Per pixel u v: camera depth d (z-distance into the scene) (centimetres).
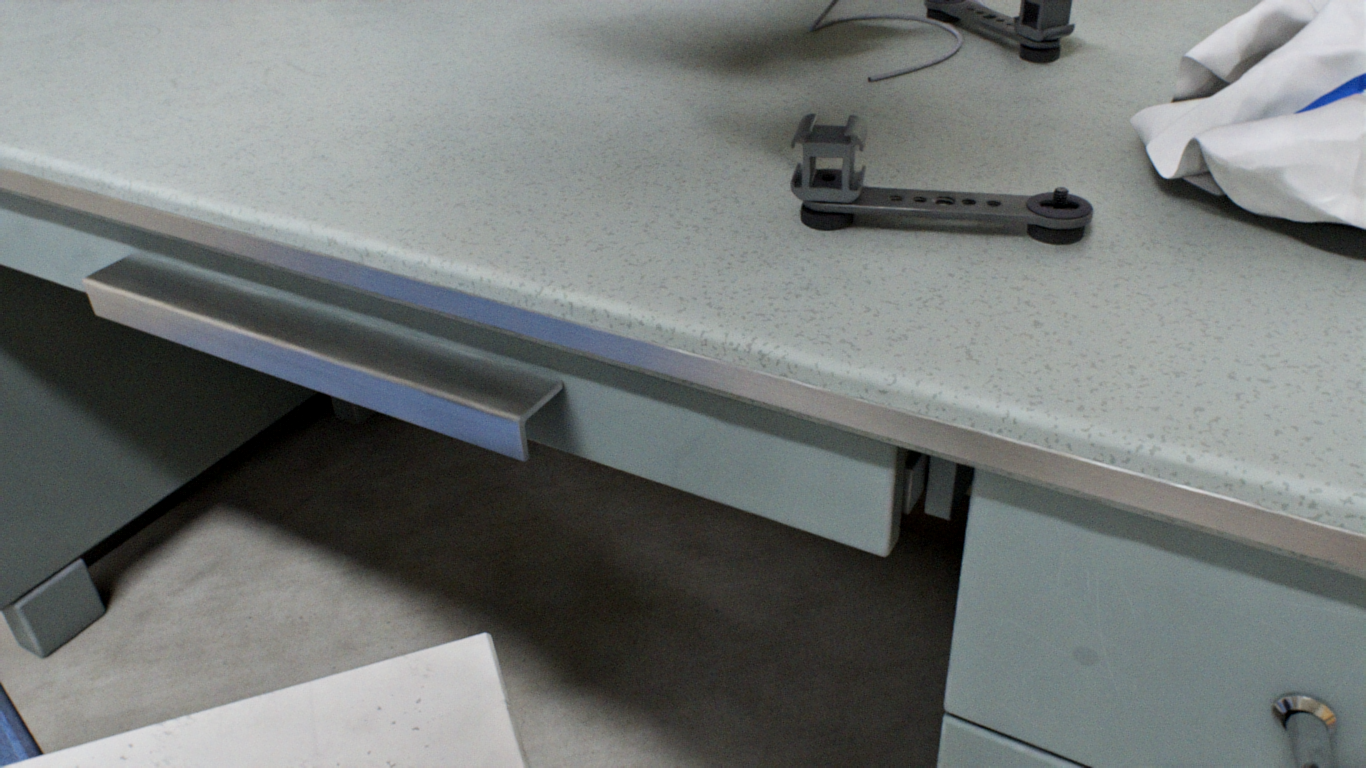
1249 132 46.0
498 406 50.0
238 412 150.2
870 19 77.8
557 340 48.4
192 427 144.2
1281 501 35.4
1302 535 35.5
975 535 43.9
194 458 145.7
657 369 46.2
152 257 63.8
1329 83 48.8
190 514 154.8
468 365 52.9
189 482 157.3
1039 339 42.4
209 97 69.9
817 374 42.3
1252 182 47.1
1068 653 44.5
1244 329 42.4
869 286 46.3
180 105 68.8
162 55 77.8
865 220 51.5
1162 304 44.1
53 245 68.8
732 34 76.2
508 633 133.7
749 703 123.4
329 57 75.7
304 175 58.8
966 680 48.1
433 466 161.6
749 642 130.9
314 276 55.0
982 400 39.4
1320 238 48.2
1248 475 35.6
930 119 61.6
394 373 52.6
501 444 50.5
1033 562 43.1
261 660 131.7
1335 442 36.4
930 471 48.2
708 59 72.0
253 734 33.6
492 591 139.7
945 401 40.0
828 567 140.8
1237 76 53.2
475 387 51.3
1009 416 39.0
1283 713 40.2
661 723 121.7
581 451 53.3
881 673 126.2
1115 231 49.5
